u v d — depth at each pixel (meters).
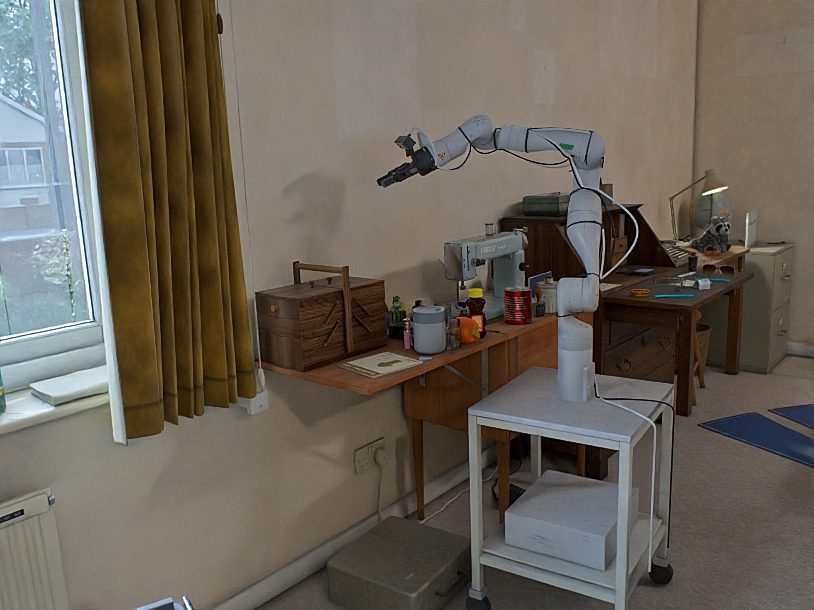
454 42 2.560
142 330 1.529
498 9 2.749
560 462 3.007
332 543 2.312
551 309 2.392
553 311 2.396
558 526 1.878
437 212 2.583
